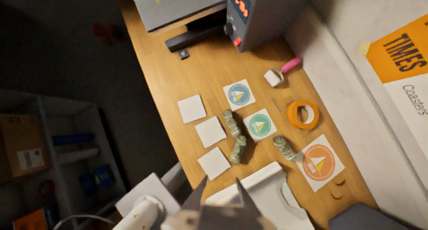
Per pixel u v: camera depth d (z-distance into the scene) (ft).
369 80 0.845
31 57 4.092
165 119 1.274
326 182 1.206
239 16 0.877
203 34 1.317
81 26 4.288
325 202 1.185
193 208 0.362
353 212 1.080
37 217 1.775
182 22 0.997
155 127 3.833
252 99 1.312
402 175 0.847
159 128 3.831
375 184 1.129
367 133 1.016
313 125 1.212
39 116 2.249
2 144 1.735
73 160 2.678
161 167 3.674
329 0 0.849
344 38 0.876
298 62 1.308
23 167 1.804
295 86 1.346
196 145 1.245
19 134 1.912
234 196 1.043
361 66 0.855
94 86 3.980
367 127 0.996
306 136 1.274
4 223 1.761
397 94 0.729
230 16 1.011
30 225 1.683
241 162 1.229
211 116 1.286
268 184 1.161
